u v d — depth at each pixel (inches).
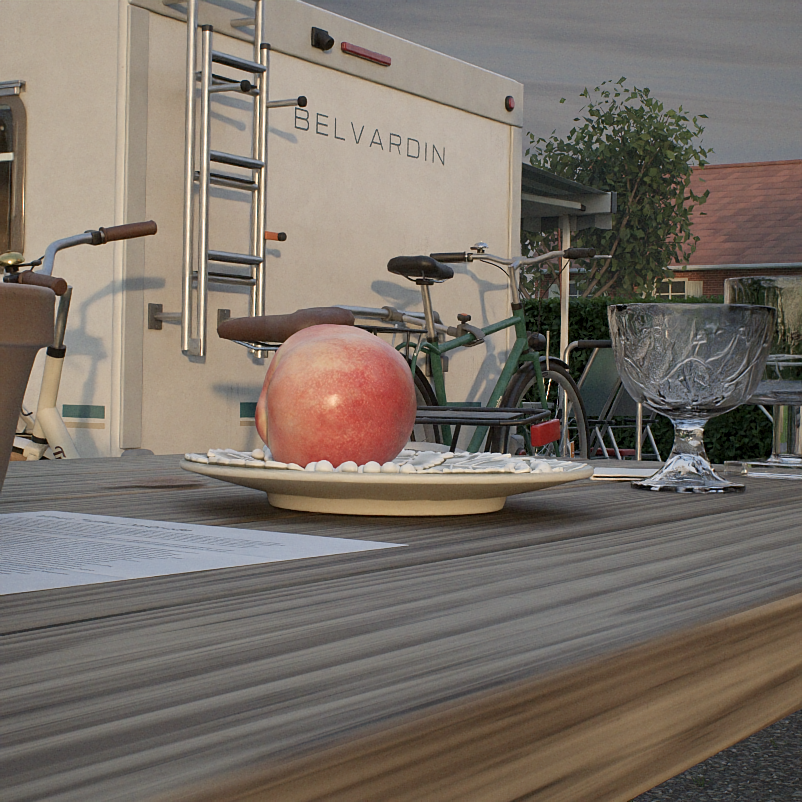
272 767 10.28
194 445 175.31
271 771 10.24
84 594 18.21
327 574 20.64
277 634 15.38
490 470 28.02
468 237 226.87
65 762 10.12
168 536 24.93
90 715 11.53
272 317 113.79
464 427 226.99
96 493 34.00
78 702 11.99
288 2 187.55
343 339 31.12
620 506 33.18
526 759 13.26
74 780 9.67
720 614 17.43
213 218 177.35
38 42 171.12
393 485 27.66
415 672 13.51
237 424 181.84
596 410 312.76
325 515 29.56
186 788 9.61
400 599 18.03
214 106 177.09
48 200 170.21
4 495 32.89
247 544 23.96
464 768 12.36
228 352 180.15
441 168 219.99
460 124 224.26
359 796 11.08
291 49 188.26
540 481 28.61
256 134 176.07
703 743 16.77
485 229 231.12
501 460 34.20
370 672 13.47
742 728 17.81
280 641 14.97
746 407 411.22
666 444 423.46
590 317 435.84
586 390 302.35
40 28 170.98
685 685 16.30
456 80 221.80
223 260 168.54
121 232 133.54
